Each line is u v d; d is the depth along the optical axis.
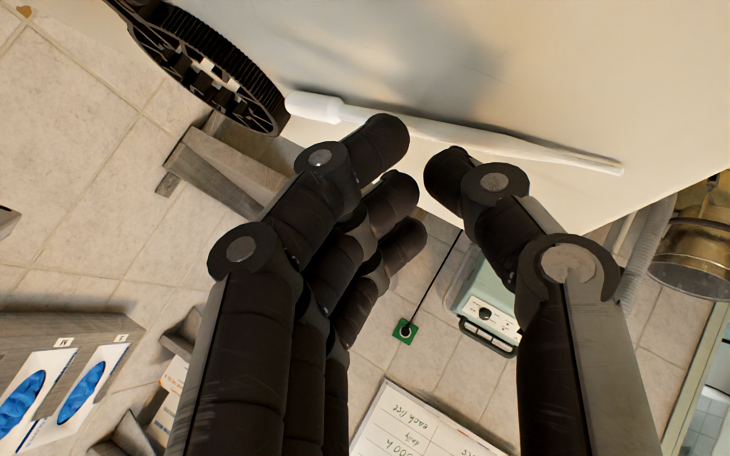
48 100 0.506
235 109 0.261
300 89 0.198
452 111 0.141
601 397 0.067
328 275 0.109
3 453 0.634
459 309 1.301
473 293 1.232
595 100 0.100
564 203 0.158
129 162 0.668
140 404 1.103
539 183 0.154
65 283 0.669
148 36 0.211
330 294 0.108
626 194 0.130
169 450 0.061
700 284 1.412
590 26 0.082
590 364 0.071
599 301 0.080
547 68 0.099
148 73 0.619
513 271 0.096
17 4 0.431
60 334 0.615
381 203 0.123
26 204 0.545
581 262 0.086
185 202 0.854
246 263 0.083
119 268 0.769
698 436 2.704
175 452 0.059
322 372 0.098
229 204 0.984
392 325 1.619
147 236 0.797
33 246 0.584
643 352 1.493
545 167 0.142
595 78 0.094
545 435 0.068
